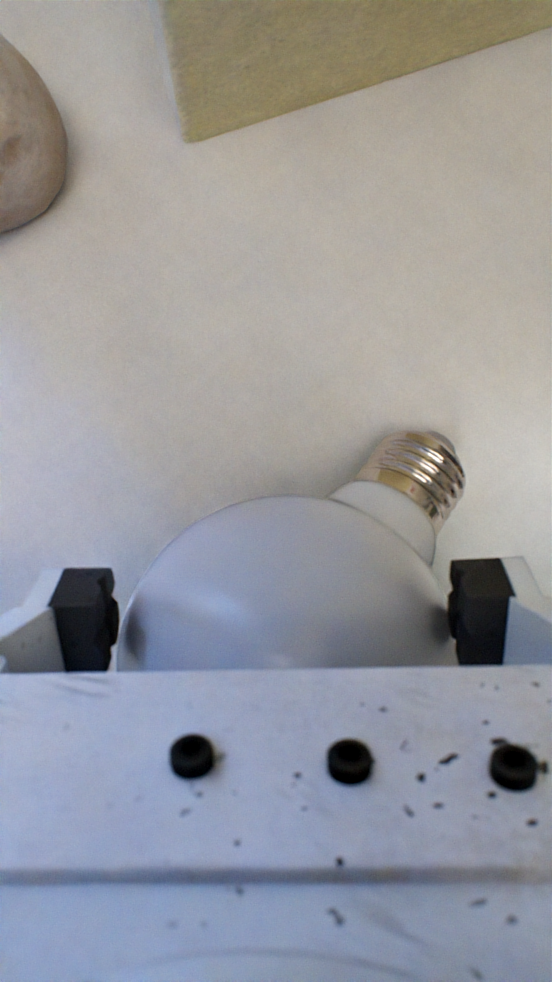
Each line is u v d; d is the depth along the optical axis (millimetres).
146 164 234
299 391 237
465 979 88
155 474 237
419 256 236
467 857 99
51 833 105
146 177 234
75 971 91
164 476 237
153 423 237
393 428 238
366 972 74
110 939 94
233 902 98
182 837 103
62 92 233
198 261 235
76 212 234
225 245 235
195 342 236
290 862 99
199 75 197
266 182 235
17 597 237
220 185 235
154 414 236
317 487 238
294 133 235
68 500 237
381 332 237
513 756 108
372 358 237
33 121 194
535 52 235
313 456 237
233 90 210
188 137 229
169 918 96
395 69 229
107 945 94
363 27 200
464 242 236
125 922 96
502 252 237
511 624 162
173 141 234
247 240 235
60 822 106
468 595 162
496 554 239
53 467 236
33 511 237
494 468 238
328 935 93
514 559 172
